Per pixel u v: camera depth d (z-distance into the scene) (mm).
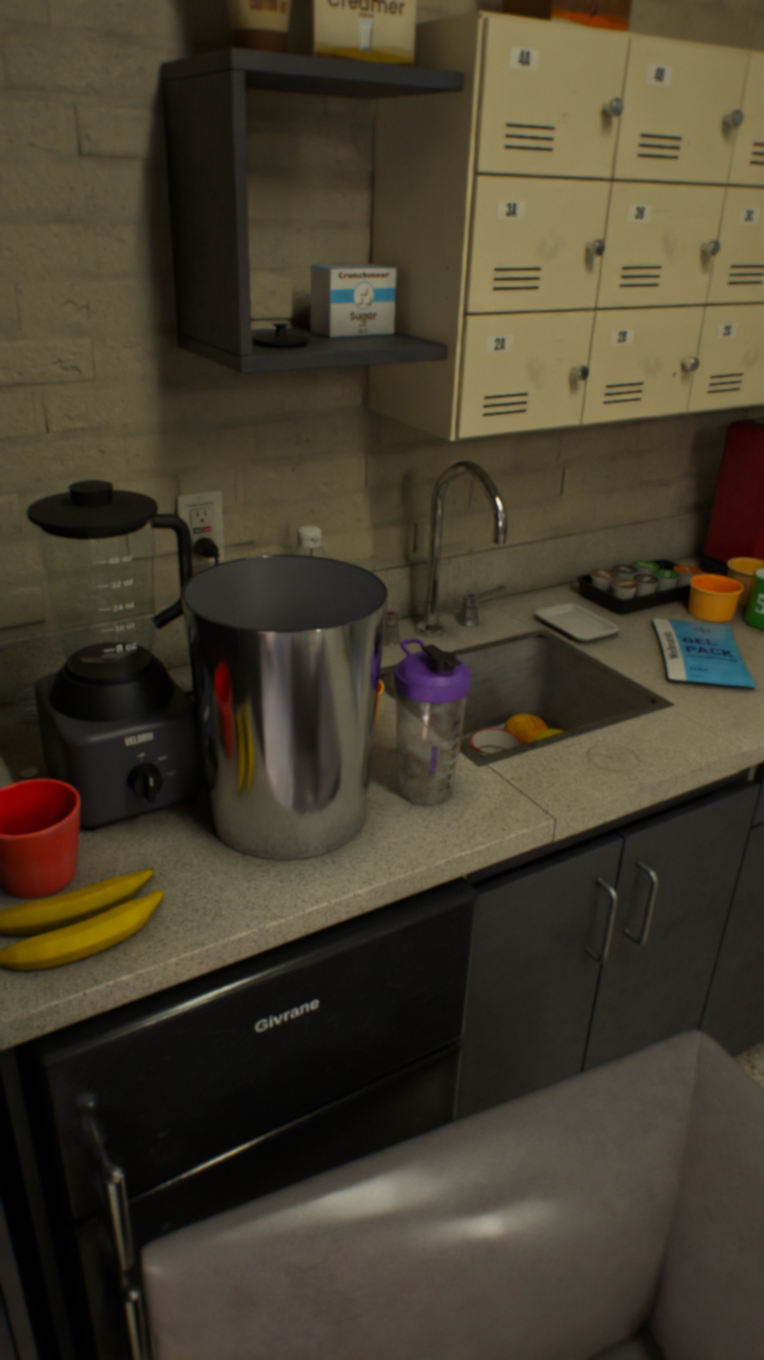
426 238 1325
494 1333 961
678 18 1562
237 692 1012
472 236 1250
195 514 1466
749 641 1716
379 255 1432
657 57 1281
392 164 1356
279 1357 921
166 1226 1115
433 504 1593
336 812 1110
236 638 979
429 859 1130
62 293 1255
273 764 1049
